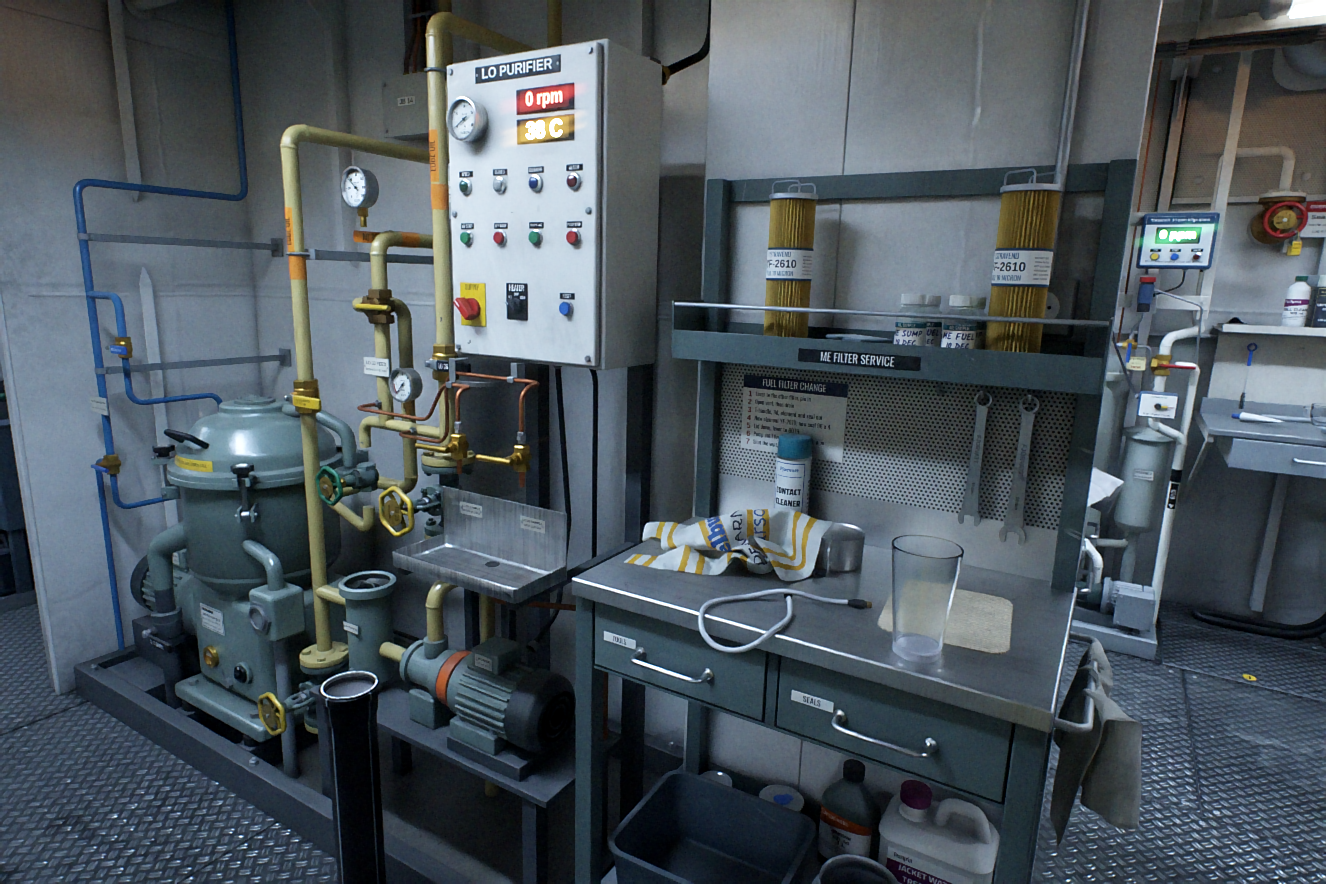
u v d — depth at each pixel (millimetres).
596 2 1833
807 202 1282
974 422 1286
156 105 2397
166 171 2446
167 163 2446
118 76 2258
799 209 1282
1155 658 2830
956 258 1274
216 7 2510
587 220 1328
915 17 1246
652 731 2116
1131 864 1803
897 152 1295
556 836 1812
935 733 969
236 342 2710
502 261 1444
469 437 1917
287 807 1826
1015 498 1248
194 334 2585
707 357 1368
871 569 1302
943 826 1320
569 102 1305
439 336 1608
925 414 1326
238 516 1872
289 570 2007
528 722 1451
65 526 2335
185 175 2496
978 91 1216
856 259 1360
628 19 1796
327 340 2573
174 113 2444
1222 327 2870
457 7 1991
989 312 1166
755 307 1304
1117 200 1108
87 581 2405
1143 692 2585
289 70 2448
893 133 1293
